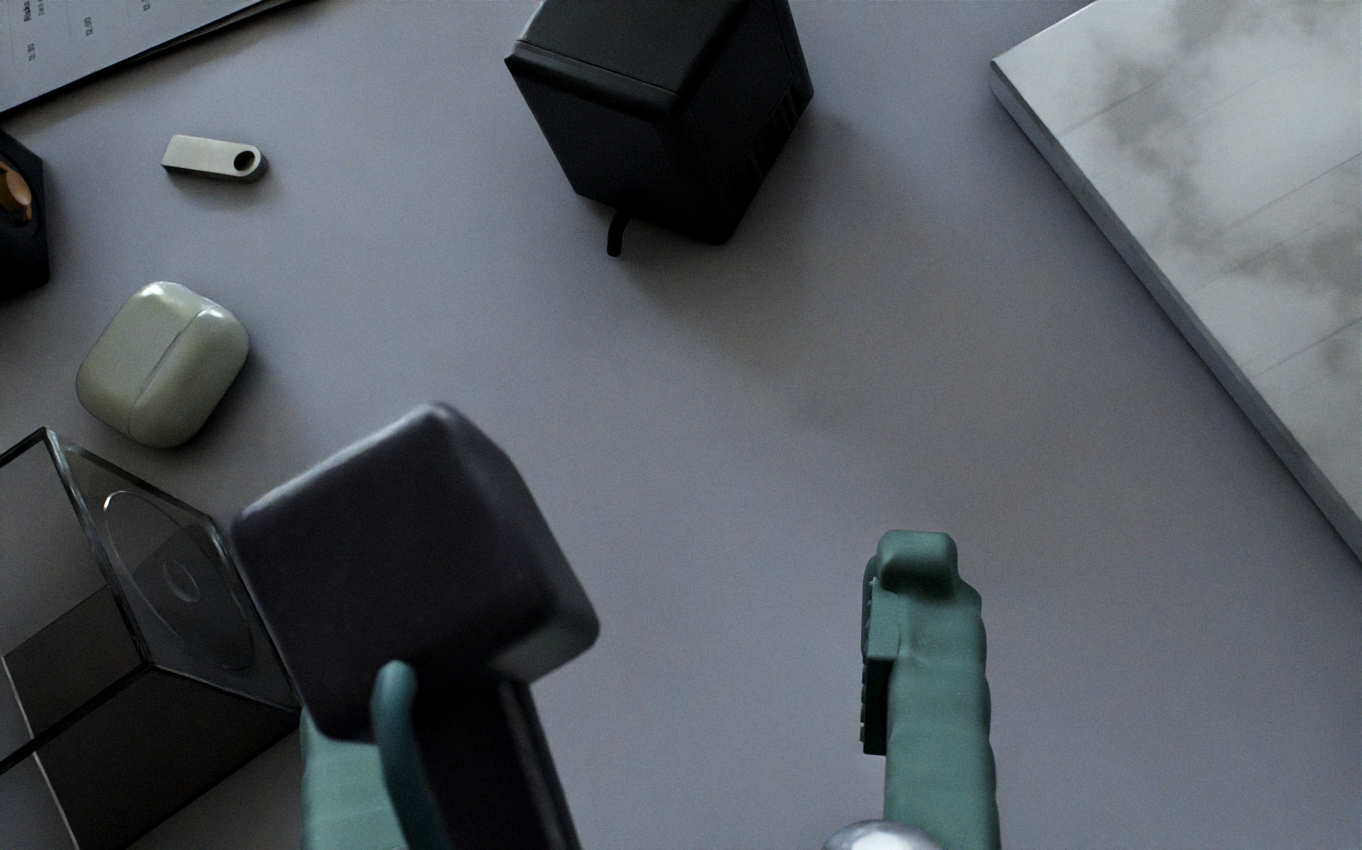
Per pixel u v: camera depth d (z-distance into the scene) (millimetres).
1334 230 338
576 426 387
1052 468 349
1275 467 336
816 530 358
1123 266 365
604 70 346
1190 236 346
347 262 429
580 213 415
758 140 384
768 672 347
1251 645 321
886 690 237
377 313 419
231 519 404
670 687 352
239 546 117
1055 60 375
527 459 387
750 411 376
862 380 371
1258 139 352
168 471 416
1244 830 307
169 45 480
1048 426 354
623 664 357
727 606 356
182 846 368
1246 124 354
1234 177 349
